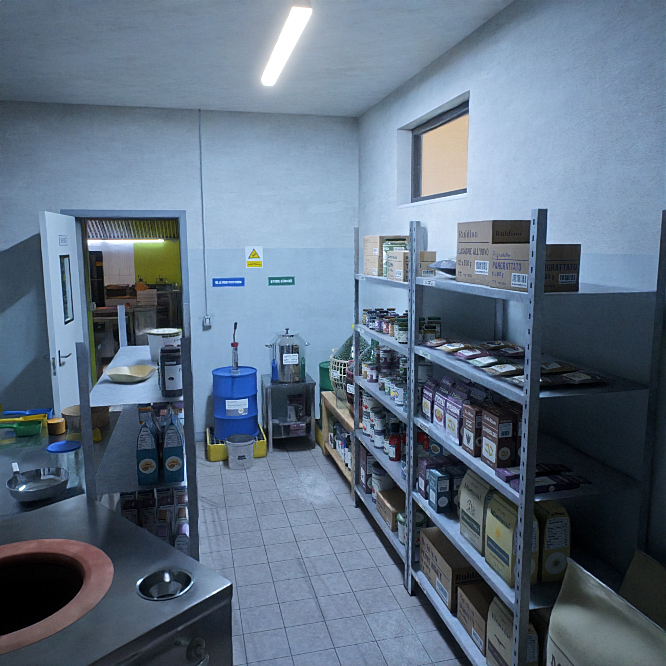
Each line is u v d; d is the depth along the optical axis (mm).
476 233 2305
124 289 9673
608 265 2257
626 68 2123
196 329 5328
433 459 2976
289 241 5417
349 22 3081
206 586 1601
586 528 2450
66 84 4245
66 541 1827
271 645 2704
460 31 3223
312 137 5333
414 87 4073
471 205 3326
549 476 2112
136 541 1834
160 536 2312
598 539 2379
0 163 4762
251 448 4816
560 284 1947
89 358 6450
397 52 3573
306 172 5365
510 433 2205
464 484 2491
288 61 3738
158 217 5155
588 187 2350
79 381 2108
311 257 5488
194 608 1523
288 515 3992
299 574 3281
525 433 1935
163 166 5063
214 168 5167
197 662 1560
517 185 2855
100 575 1643
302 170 5354
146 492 2685
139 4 2833
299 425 5392
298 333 5205
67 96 4590
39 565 1775
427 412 2849
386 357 3795
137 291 9372
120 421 3078
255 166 5249
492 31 3024
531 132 2721
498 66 2981
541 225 1826
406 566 3119
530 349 1886
